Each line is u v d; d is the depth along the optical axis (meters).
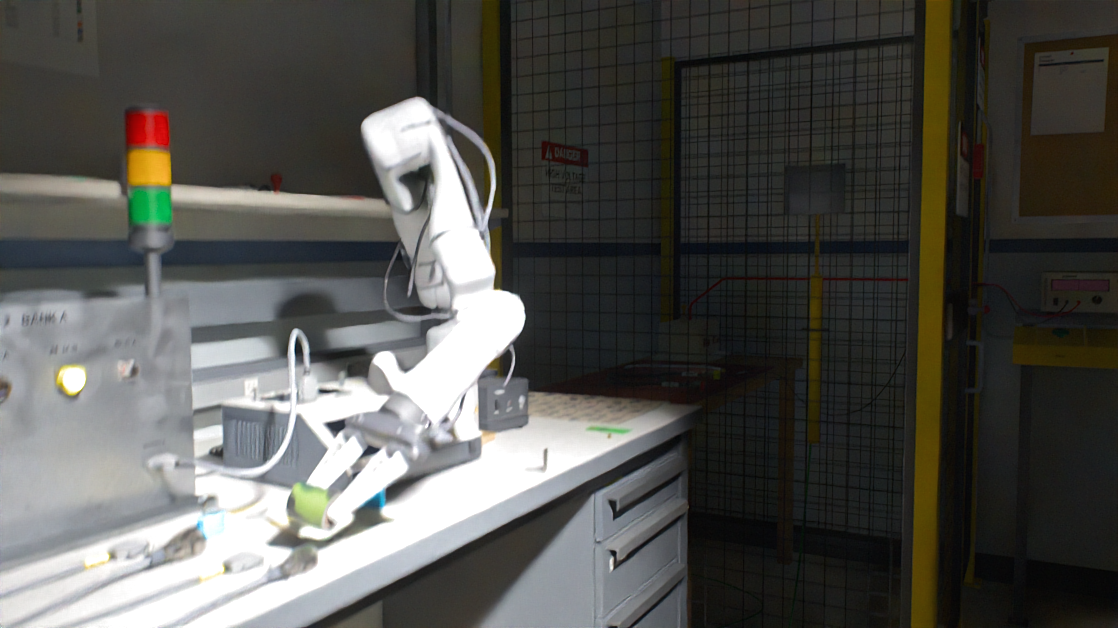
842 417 3.650
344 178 2.179
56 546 1.122
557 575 1.810
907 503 2.174
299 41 2.036
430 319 2.425
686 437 2.144
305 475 1.398
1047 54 3.217
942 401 2.162
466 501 1.352
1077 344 2.799
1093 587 3.269
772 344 3.764
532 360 3.004
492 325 1.226
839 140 3.583
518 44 2.865
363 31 2.223
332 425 1.403
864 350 3.592
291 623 0.982
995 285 2.873
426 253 1.555
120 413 1.245
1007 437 3.372
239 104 1.891
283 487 1.441
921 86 2.098
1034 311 3.153
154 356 1.290
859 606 3.200
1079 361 2.785
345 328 2.198
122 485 1.251
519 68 2.875
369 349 2.183
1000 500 3.397
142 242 1.290
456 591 1.930
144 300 1.273
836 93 3.577
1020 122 3.267
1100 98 3.151
